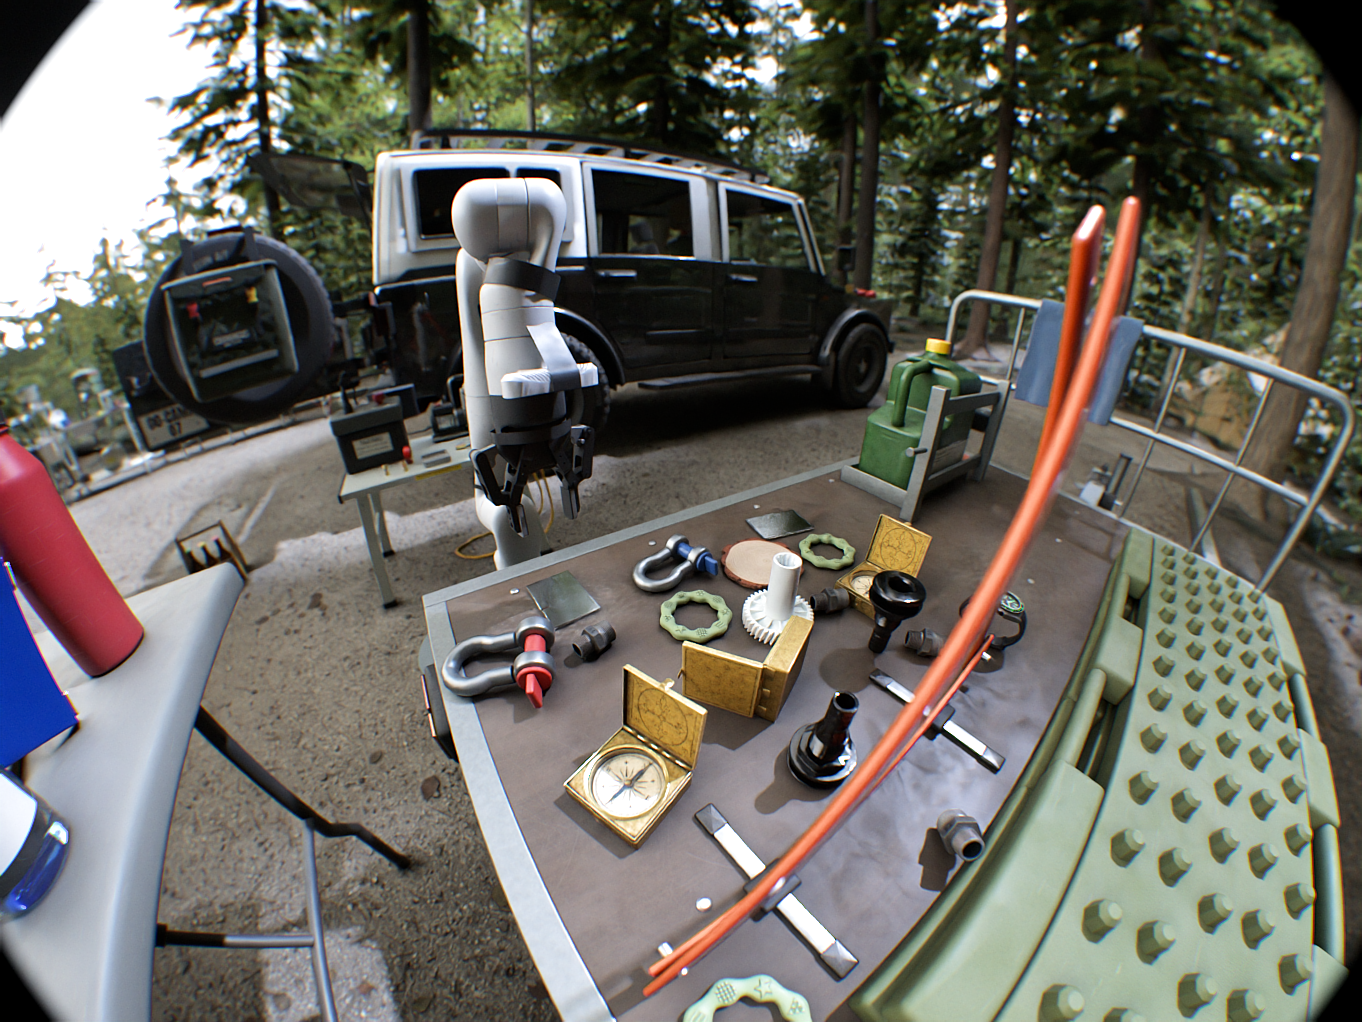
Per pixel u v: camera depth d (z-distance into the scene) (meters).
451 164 1.478
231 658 1.068
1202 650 0.274
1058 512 0.741
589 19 4.668
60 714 0.132
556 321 2.161
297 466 2.695
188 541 1.723
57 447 2.000
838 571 0.571
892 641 0.454
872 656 0.435
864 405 3.808
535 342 0.340
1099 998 0.098
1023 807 0.242
